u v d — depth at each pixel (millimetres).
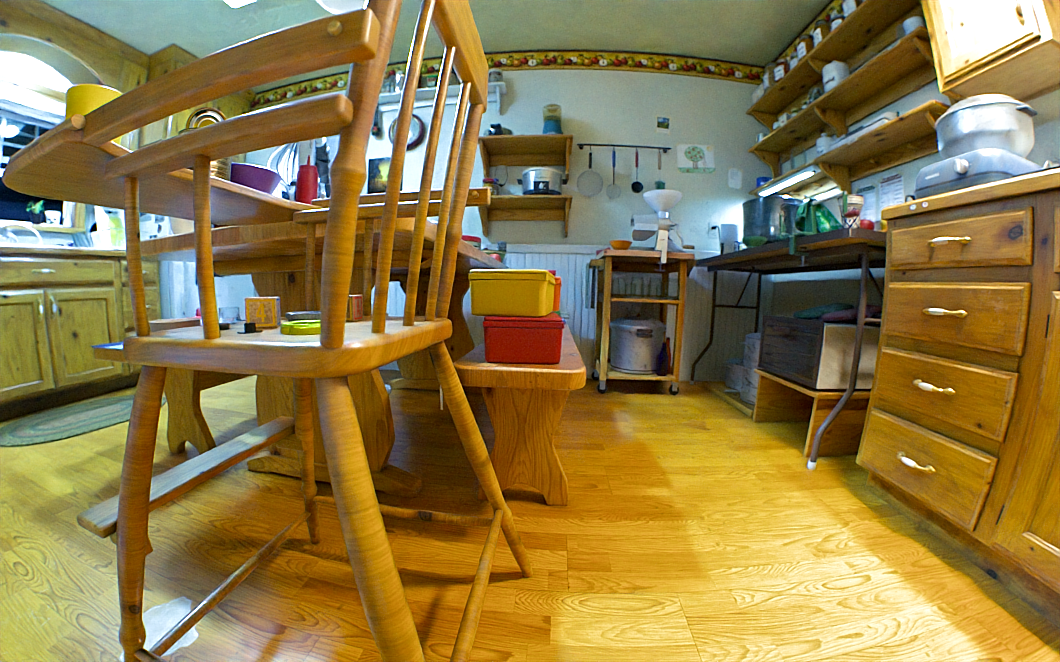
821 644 442
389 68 2352
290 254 892
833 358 1125
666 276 2308
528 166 2379
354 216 234
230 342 247
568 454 1304
